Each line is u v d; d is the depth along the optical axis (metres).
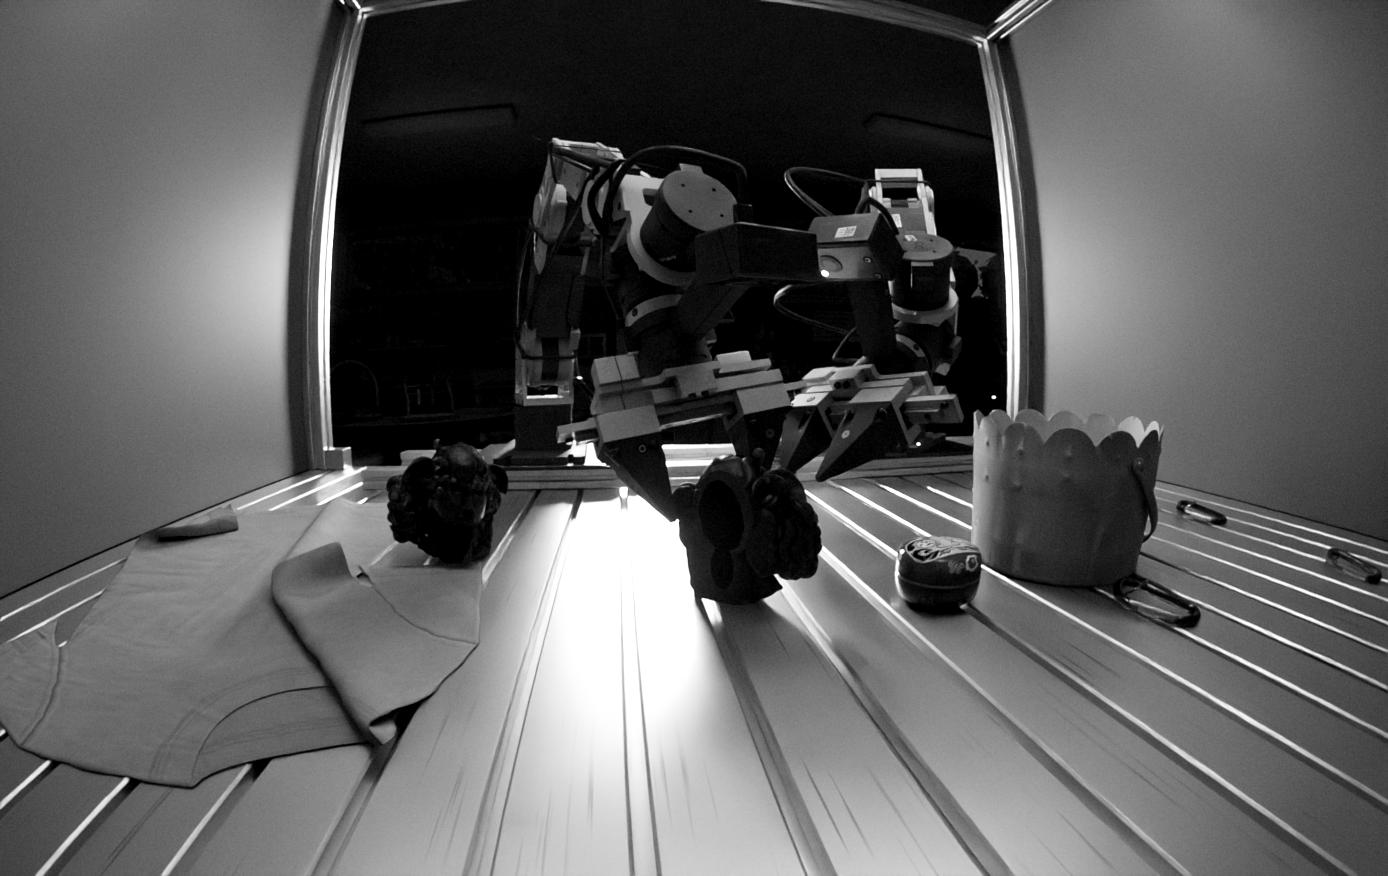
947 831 0.157
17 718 0.097
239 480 0.645
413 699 0.240
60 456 0.295
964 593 0.348
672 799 0.191
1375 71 0.163
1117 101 0.669
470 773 0.197
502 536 0.543
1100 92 0.702
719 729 0.240
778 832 0.170
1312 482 0.392
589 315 5.632
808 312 5.949
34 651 0.154
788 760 0.214
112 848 0.077
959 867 0.138
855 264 0.413
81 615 0.225
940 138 4.000
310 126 0.766
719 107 3.873
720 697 0.269
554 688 0.274
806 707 0.256
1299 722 0.131
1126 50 0.607
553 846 0.160
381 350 5.178
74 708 0.135
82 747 0.114
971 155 4.425
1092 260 0.817
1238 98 0.420
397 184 5.024
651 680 0.286
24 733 0.092
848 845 0.159
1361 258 0.285
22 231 0.212
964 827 0.162
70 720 0.125
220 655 0.241
